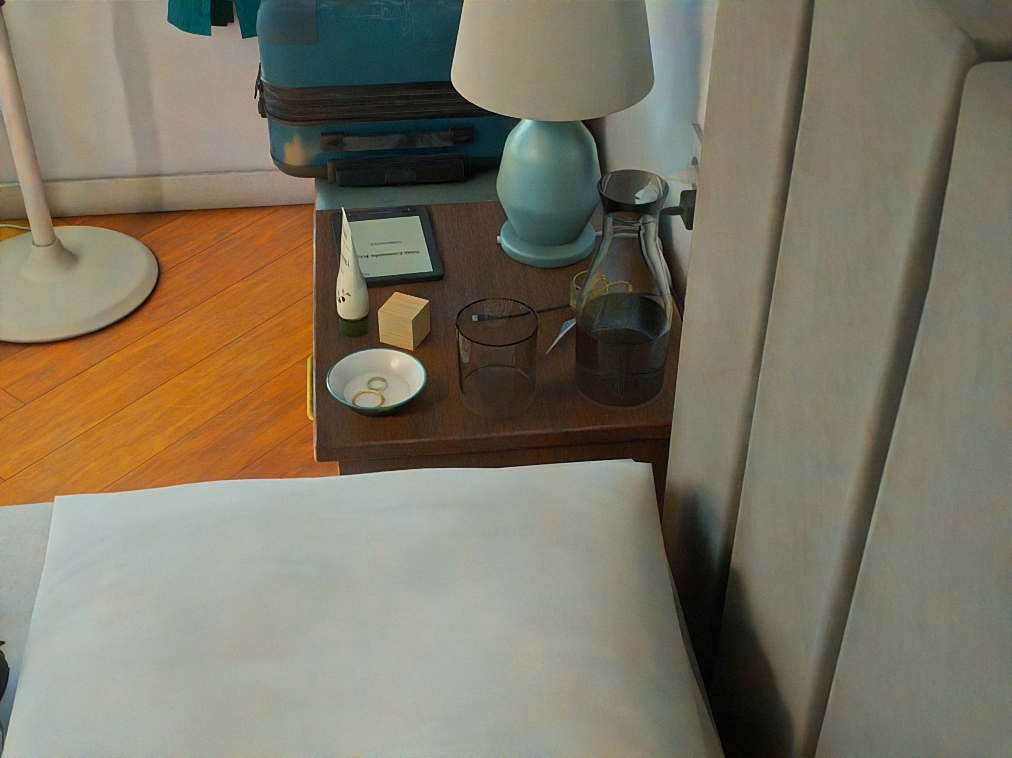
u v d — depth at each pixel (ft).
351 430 4.290
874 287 2.441
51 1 7.951
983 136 1.939
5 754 2.843
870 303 2.463
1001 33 2.012
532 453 4.359
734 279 3.336
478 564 3.061
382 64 5.800
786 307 2.973
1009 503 1.956
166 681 2.801
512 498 3.327
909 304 2.299
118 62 8.227
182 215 8.830
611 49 4.404
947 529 2.164
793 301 2.906
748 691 3.472
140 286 8.018
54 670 2.916
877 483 2.541
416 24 5.725
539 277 4.993
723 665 3.760
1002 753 2.045
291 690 2.786
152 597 2.990
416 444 4.264
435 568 3.047
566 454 4.378
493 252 5.128
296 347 7.678
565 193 4.834
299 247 8.523
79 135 8.494
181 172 8.731
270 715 2.740
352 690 2.780
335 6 5.762
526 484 3.418
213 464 6.878
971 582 2.086
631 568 3.181
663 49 5.238
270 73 5.824
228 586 2.995
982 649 2.068
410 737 2.675
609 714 2.752
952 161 2.045
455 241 5.190
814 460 2.801
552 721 2.700
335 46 5.726
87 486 6.744
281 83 5.821
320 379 4.500
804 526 2.897
